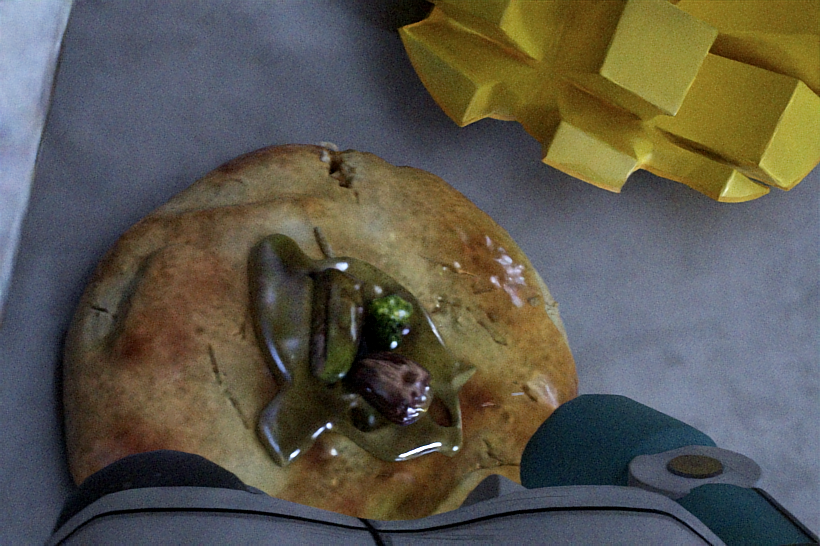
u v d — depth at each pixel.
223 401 0.335
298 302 0.340
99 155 0.366
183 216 0.349
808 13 0.390
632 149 0.378
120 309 0.340
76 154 0.365
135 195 0.365
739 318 0.389
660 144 0.389
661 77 0.372
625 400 0.312
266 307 0.340
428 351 0.345
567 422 0.309
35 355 0.348
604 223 0.389
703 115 0.391
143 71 0.375
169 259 0.343
